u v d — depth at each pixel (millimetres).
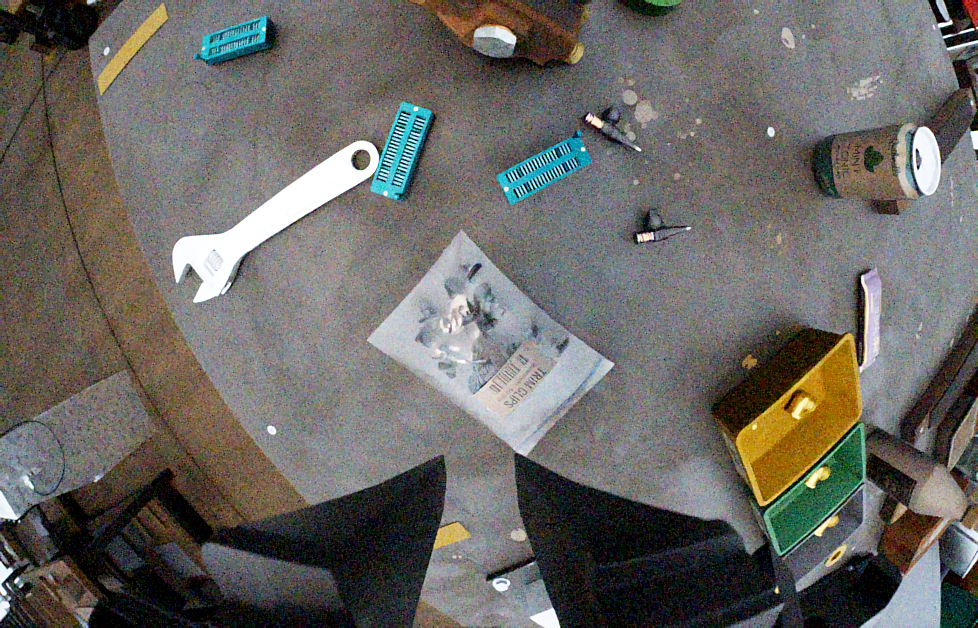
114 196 875
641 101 278
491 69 256
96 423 678
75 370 851
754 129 300
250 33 203
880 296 339
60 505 657
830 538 362
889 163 224
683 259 298
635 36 272
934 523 376
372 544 54
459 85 253
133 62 189
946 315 410
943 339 416
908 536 399
